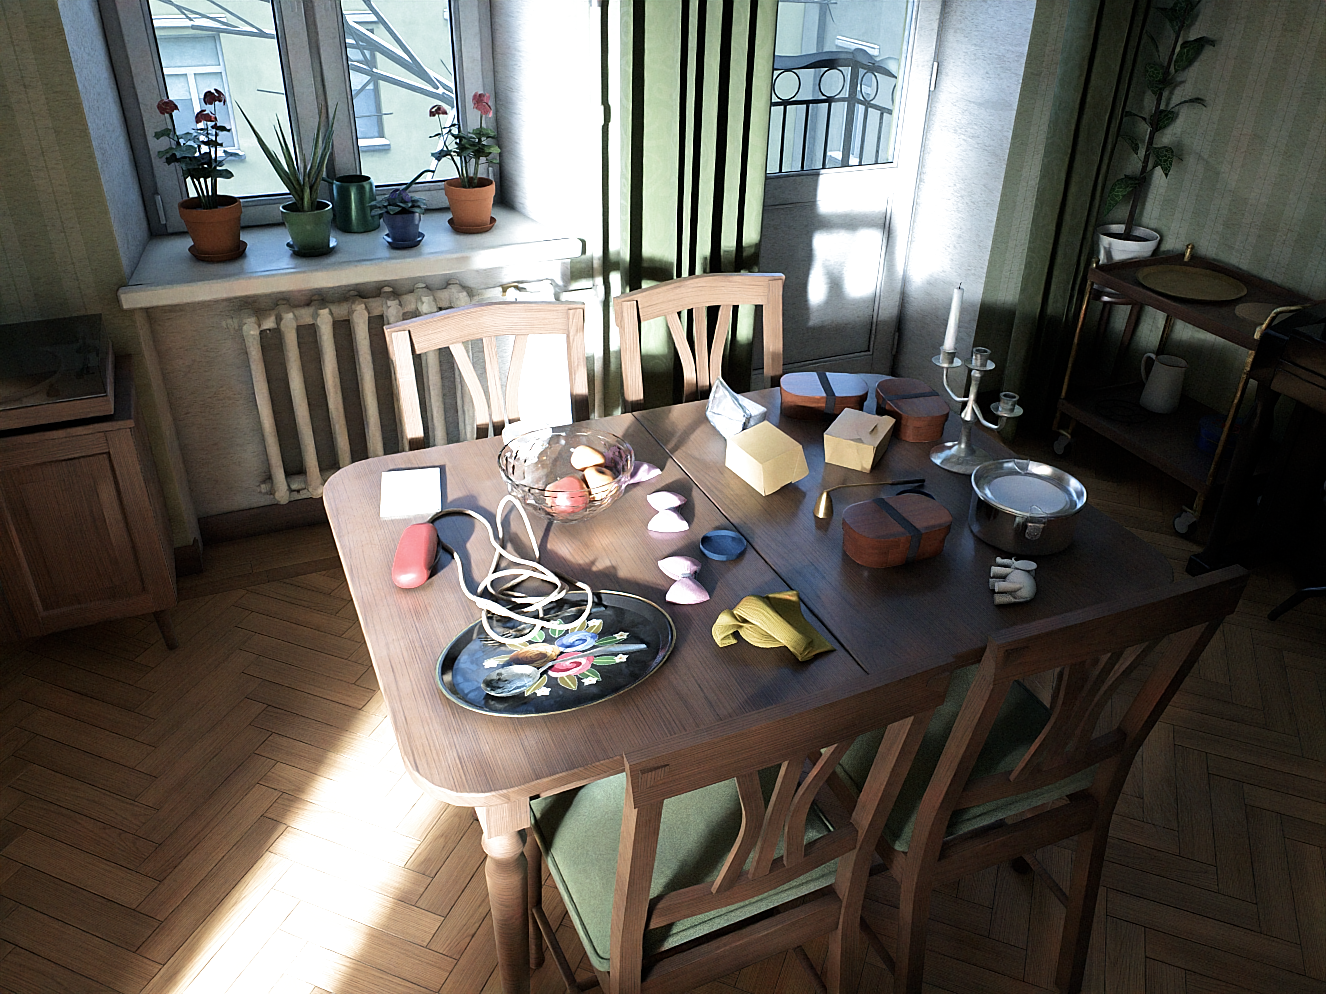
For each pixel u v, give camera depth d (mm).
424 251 2803
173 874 2077
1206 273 3344
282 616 2793
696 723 1412
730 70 2699
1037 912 2047
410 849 2143
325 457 3105
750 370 3187
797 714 1138
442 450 2052
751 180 2854
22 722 2431
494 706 1427
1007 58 3337
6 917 1987
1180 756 2422
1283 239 3240
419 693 1451
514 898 1505
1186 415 3517
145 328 2664
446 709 1425
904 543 1717
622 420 2182
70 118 2322
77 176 2380
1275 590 3001
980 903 2063
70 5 2316
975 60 3456
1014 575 1655
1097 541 1824
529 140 2970
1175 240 3601
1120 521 3305
